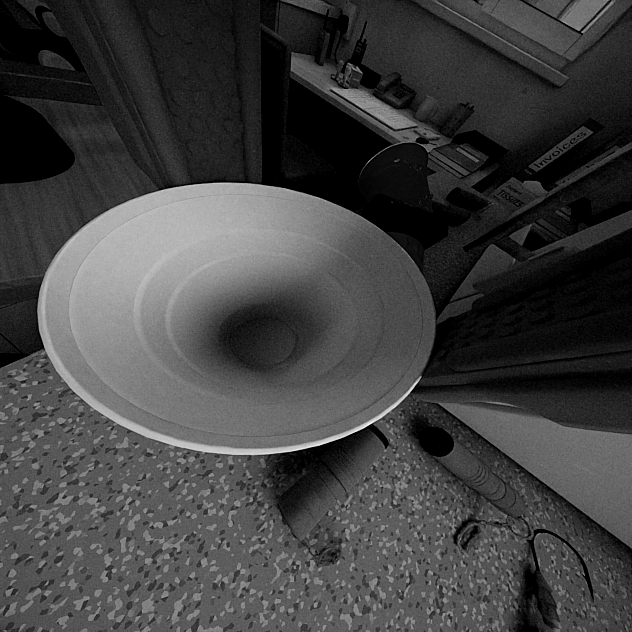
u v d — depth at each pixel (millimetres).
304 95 1330
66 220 246
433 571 107
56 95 246
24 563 76
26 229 229
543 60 913
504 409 97
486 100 1012
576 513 143
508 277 93
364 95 1022
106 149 317
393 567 103
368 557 103
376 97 1092
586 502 116
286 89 660
